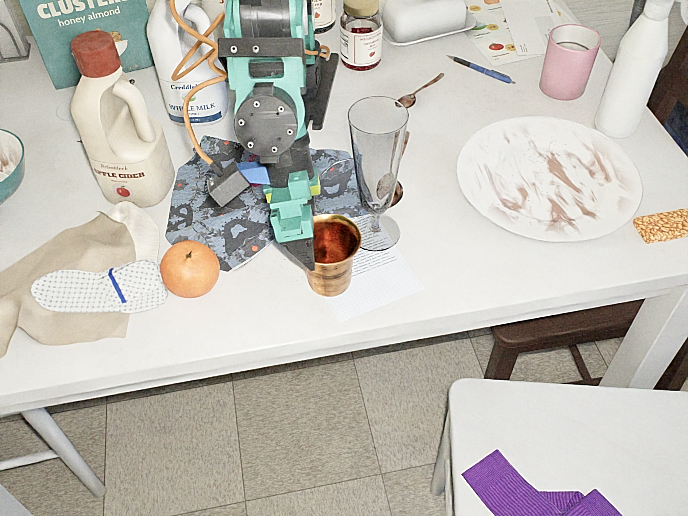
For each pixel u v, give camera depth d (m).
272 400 1.631
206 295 0.898
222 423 1.595
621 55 0.987
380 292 0.894
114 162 0.933
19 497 1.492
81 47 0.837
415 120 1.123
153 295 0.892
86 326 0.868
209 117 1.108
